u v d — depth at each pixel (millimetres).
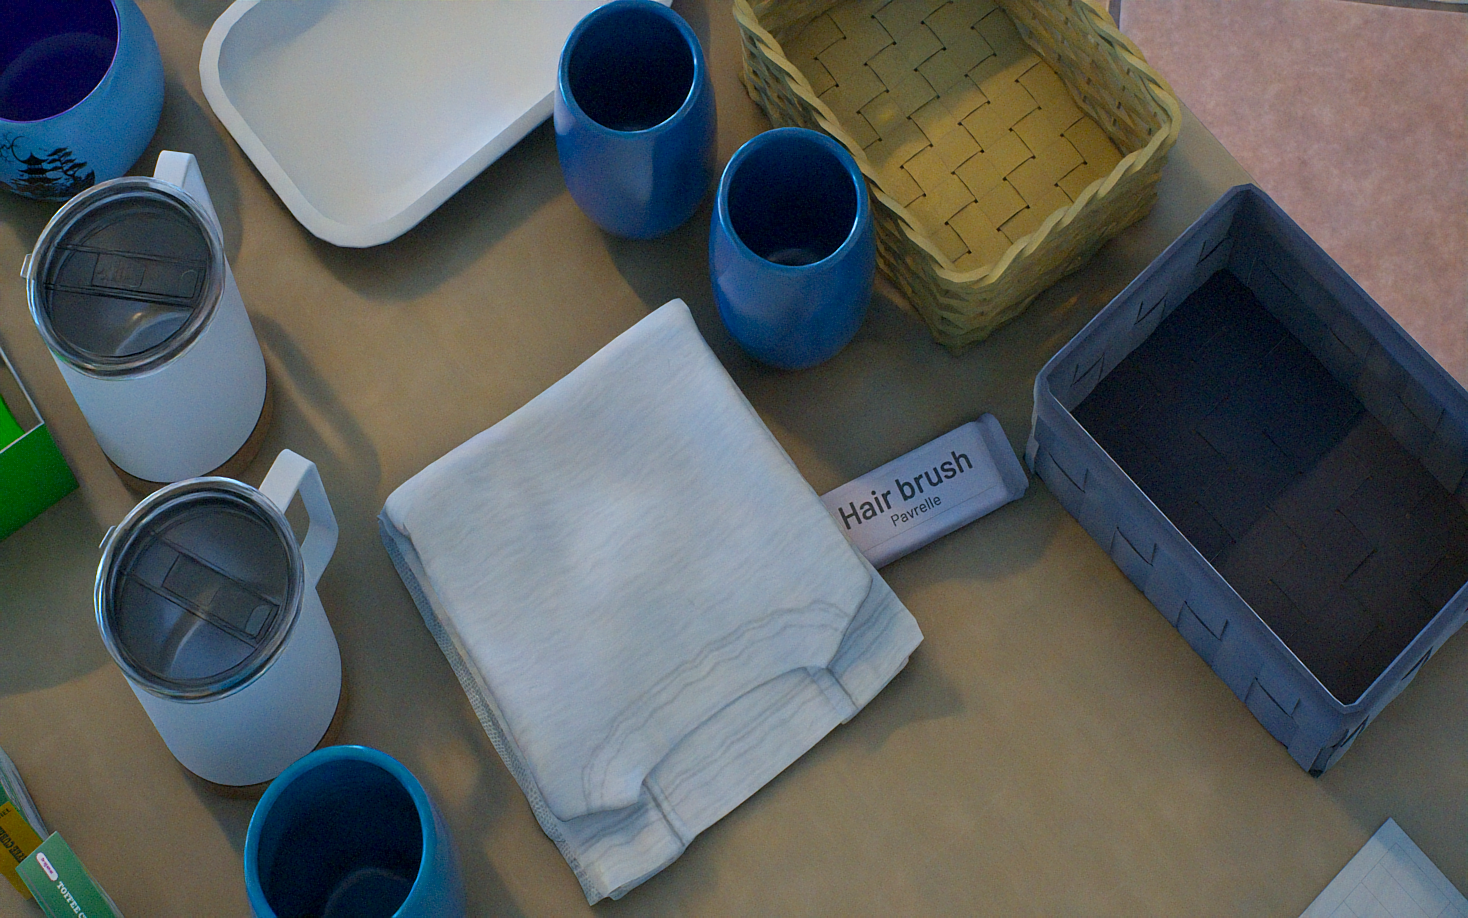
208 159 1191
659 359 1107
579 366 1119
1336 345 1110
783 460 1078
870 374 1135
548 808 1035
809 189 1124
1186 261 1103
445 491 1078
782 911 1029
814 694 1063
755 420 1087
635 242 1168
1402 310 2173
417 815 998
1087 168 1177
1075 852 1038
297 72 1208
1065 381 1083
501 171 1186
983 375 1134
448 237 1170
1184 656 1074
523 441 1103
